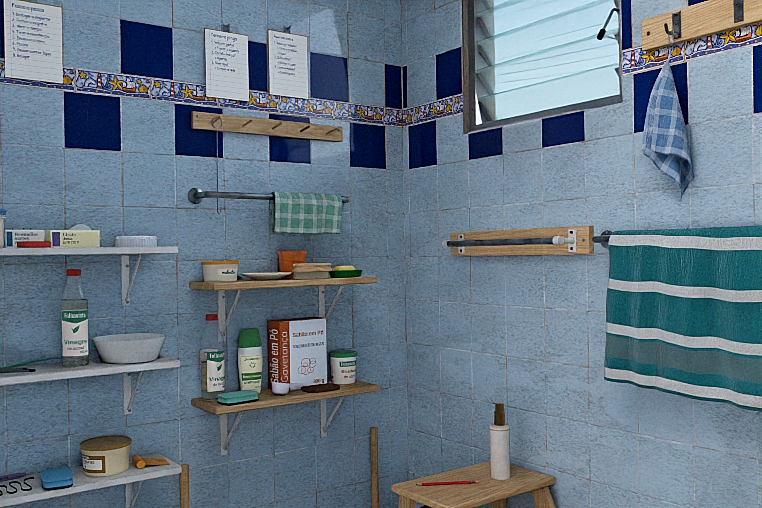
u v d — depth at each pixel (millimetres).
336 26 2502
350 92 2534
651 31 1835
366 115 2571
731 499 1710
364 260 2562
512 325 2251
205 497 2218
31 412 1940
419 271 2600
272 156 2357
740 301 1595
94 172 2037
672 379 1721
